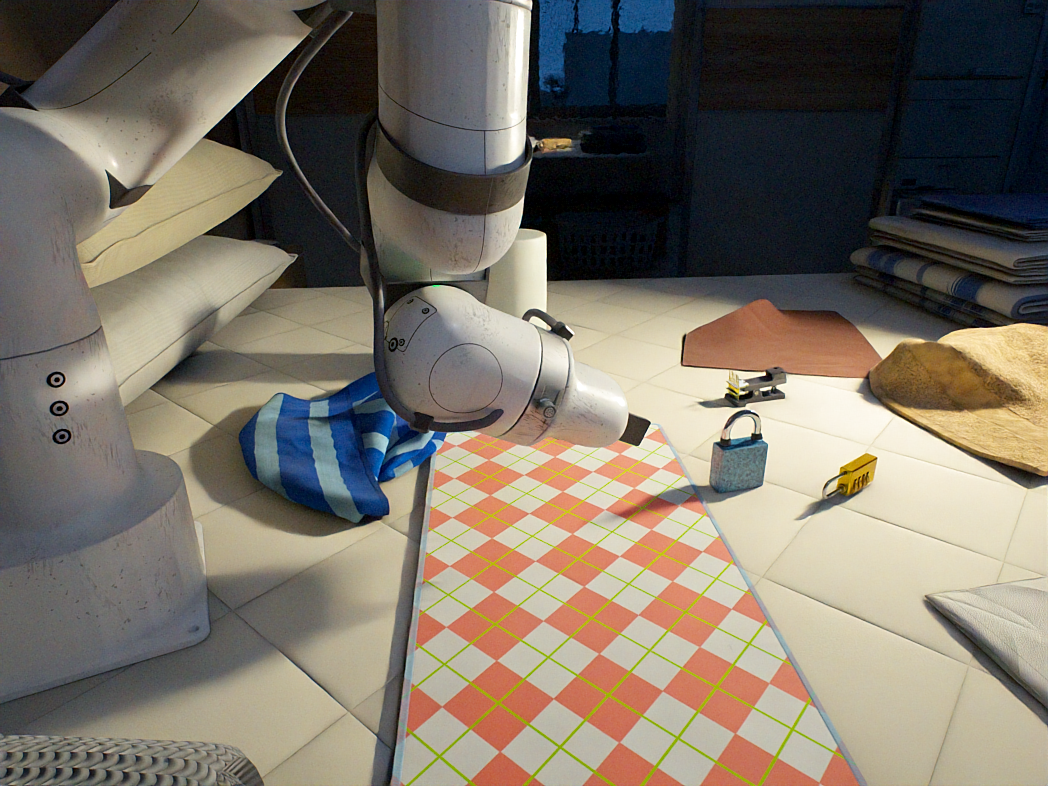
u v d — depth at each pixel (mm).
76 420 352
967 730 333
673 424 650
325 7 391
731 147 2563
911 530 488
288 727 338
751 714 337
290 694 357
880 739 329
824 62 2478
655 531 481
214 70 415
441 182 336
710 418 662
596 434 436
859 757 320
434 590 425
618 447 598
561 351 423
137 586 375
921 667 370
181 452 605
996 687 358
